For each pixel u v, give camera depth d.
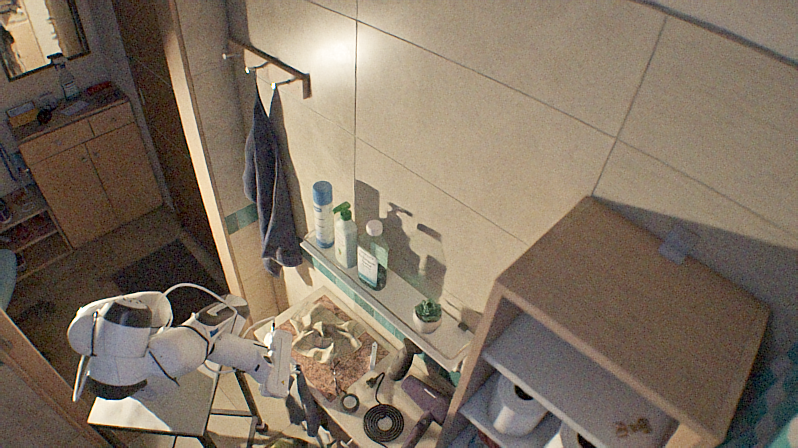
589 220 0.734
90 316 0.935
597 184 0.761
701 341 0.577
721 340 0.579
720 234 0.644
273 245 1.712
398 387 1.511
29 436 1.577
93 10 2.374
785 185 0.545
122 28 2.115
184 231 3.089
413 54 0.906
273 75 1.280
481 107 0.854
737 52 0.515
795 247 0.569
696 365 0.550
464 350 1.192
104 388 0.866
